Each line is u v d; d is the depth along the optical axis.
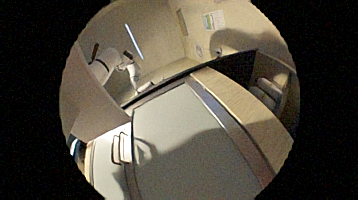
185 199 0.081
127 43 1.479
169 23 1.525
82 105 0.096
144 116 0.272
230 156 0.121
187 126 0.202
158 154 0.169
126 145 0.199
